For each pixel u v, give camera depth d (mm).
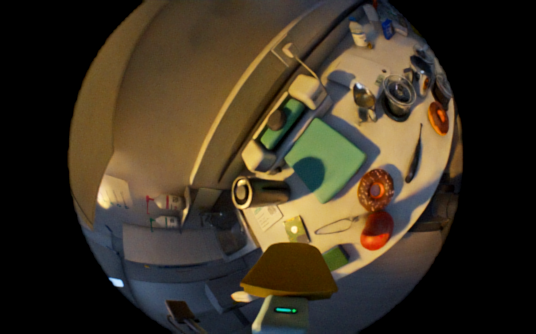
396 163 191
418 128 138
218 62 274
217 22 178
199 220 745
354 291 470
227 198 699
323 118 368
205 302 1099
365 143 264
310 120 351
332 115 347
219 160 457
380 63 213
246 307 1226
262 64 295
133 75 143
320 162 303
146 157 322
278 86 420
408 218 127
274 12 201
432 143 96
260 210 463
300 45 286
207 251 723
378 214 171
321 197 280
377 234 143
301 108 320
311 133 337
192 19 135
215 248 789
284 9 196
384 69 195
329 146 293
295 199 381
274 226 409
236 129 408
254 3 158
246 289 74
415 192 131
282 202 367
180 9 83
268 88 359
